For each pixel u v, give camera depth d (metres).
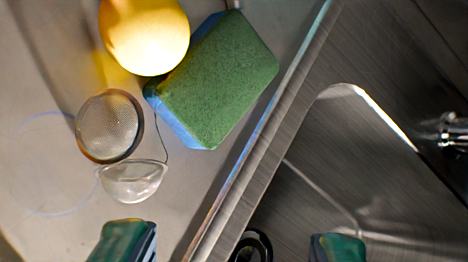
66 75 0.426
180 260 0.481
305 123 0.705
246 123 0.514
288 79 0.533
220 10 0.496
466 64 0.678
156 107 0.456
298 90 0.541
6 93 0.402
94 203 0.440
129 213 0.456
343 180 0.802
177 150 0.478
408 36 0.621
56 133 0.423
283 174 0.832
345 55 0.572
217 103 0.459
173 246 0.478
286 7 0.535
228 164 0.505
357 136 0.671
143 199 0.424
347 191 0.830
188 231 0.485
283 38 0.533
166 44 0.404
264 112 0.524
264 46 0.482
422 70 0.637
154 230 0.152
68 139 0.428
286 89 0.531
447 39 0.657
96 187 0.441
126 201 0.421
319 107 0.654
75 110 0.430
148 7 0.389
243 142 0.512
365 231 0.909
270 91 0.527
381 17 0.600
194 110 0.448
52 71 0.420
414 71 0.630
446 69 0.665
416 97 0.632
